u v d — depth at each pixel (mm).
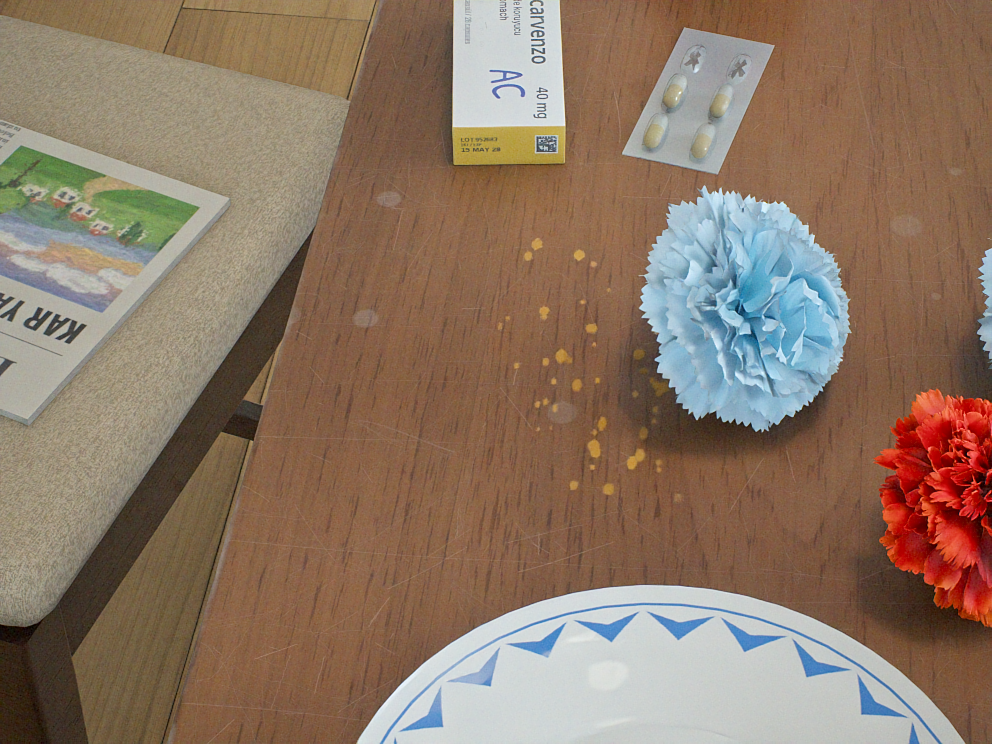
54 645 1197
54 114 1392
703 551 770
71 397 1219
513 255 877
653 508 784
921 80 953
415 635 746
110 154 1364
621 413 817
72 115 1391
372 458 802
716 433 809
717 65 961
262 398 1891
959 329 846
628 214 894
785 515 781
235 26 2260
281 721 722
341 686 731
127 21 2268
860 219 890
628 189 905
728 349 778
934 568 729
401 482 794
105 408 1213
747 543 772
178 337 1255
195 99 1401
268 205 1332
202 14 2275
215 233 1312
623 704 716
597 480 794
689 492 789
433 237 885
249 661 739
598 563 767
